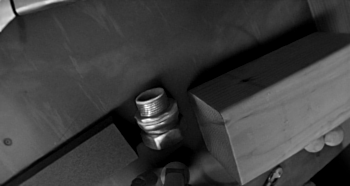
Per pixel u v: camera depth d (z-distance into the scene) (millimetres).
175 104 252
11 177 256
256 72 260
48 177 242
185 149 311
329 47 249
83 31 240
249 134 222
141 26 255
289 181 390
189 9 265
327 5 319
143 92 264
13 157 251
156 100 240
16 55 226
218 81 276
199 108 269
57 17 229
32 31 225
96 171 256
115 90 265
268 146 232
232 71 289
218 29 281
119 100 270
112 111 271
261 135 226
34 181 239
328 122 250
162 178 288
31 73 235
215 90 255
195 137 311
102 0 237
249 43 297
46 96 246
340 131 349
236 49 294
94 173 256
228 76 279
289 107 228
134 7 248
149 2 251
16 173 256
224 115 209
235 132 217
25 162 256
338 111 251
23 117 244
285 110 227
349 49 235
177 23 265
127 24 250
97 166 255
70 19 233
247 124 218
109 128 248
